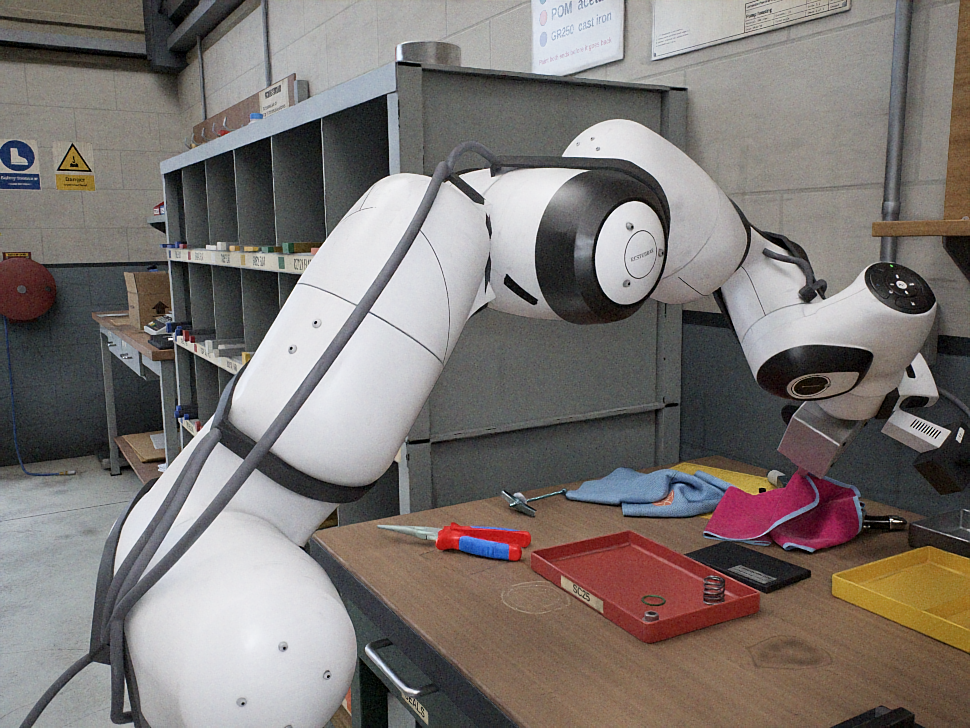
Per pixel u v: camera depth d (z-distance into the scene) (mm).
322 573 479
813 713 707
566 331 1460
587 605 911
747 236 770
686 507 1185
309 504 563
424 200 517
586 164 597
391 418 522
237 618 421
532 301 585
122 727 2307
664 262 584
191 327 2829
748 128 1404
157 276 3693
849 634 843
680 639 836
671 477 1256
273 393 503
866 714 688
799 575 969
